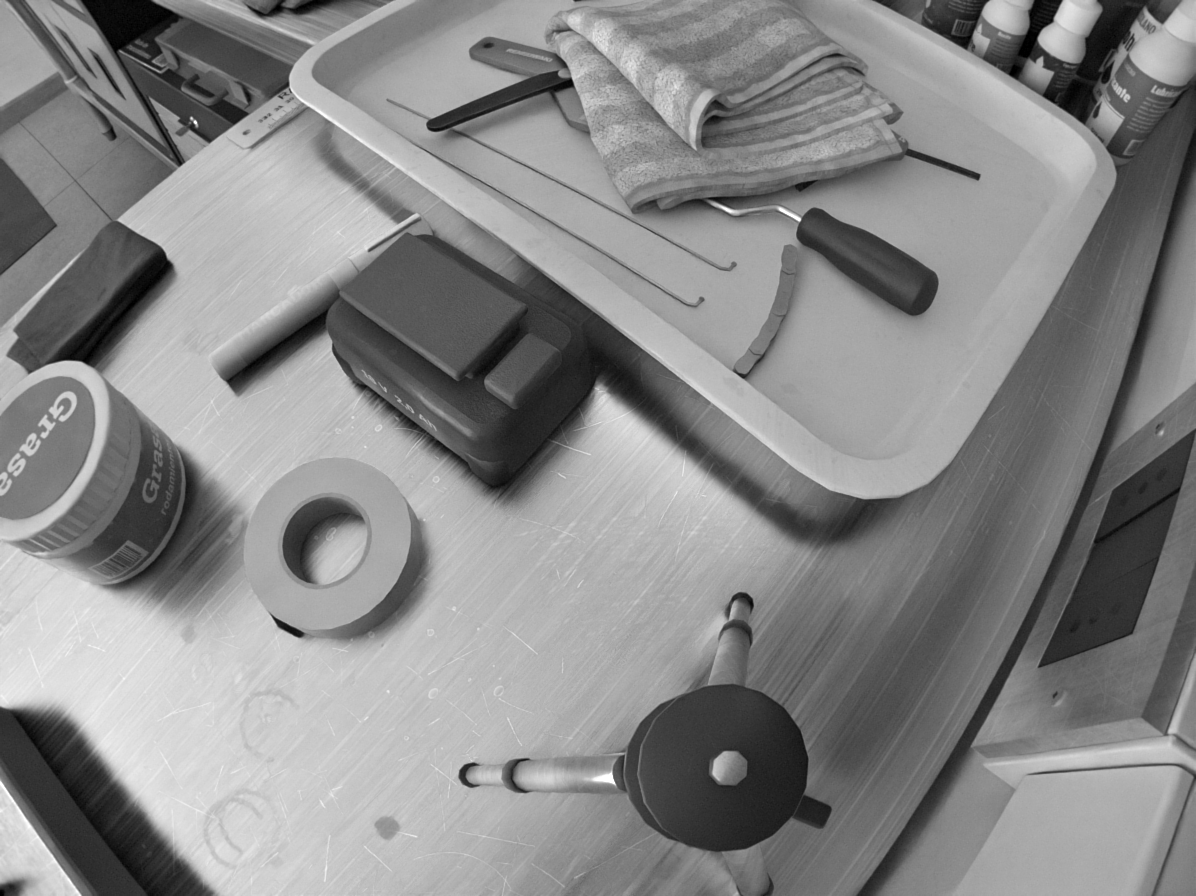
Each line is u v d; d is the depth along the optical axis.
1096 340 0.342
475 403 0.277
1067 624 0.168
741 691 0.111
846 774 0.252
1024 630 0.300
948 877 0.203
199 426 0.322
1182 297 0.326
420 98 0.421
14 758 0.224
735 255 0.358
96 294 0.348
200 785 0.248
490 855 0.241
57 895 0.214
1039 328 0.345
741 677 0.171
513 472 0.304
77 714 0.258
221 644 0.275
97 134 1.775
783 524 0.299
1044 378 0.331
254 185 0.397
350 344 0.293
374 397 0.328
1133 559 0.152
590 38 0.377
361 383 0.327
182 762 0.252
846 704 0.265
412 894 0.233
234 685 0.268
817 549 0.293
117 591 0.284
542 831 0.245
